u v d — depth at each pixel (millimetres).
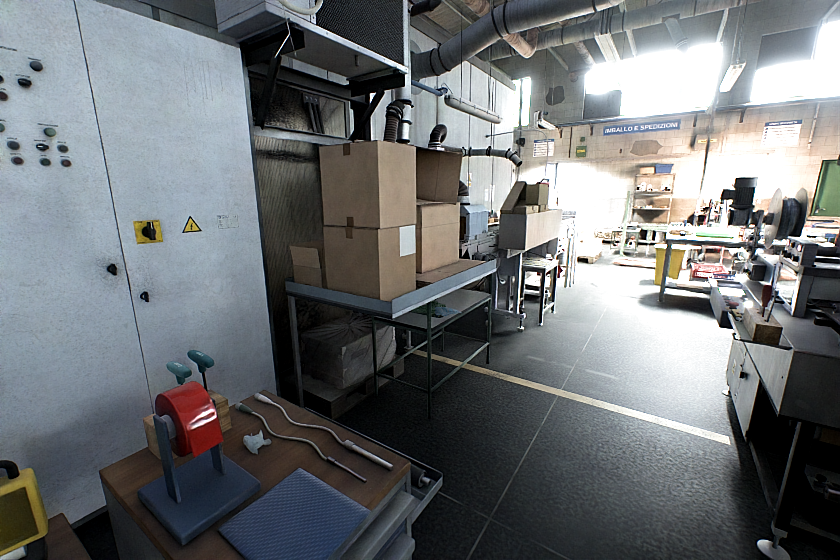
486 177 6604
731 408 2490
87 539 1580
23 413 1344
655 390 2722
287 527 564
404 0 2322
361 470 685
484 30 3782
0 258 1252
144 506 610
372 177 1770
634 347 3471
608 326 4014
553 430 2276
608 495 1787
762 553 1496
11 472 564
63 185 1360
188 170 1704
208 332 1871
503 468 1967
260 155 2556
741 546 1526
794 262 1739
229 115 1828
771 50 8296
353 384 2561
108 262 1498
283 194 2746
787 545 1529
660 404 2544
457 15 9513
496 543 1548
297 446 751
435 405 2553
